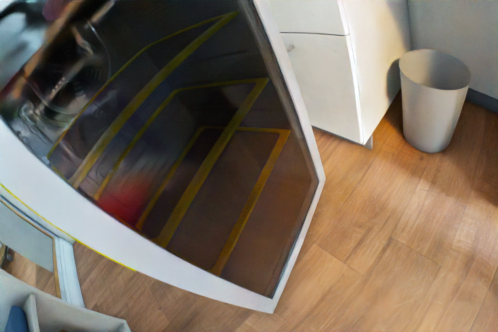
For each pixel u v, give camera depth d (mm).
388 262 583
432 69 665
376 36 567
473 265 451
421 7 635
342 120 727
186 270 309
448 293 447
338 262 644
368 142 814
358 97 615
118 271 917
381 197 712
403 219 638
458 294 429
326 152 909
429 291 479
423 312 452
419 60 664
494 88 601
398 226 633
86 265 1023
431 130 637
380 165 782
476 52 577
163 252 272
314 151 681
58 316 436
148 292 798
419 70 693
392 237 621
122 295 826
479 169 597
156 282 817
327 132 965
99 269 968
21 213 872
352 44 498
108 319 582
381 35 587
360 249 642
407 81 590
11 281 308
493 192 528
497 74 551
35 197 137
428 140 678
